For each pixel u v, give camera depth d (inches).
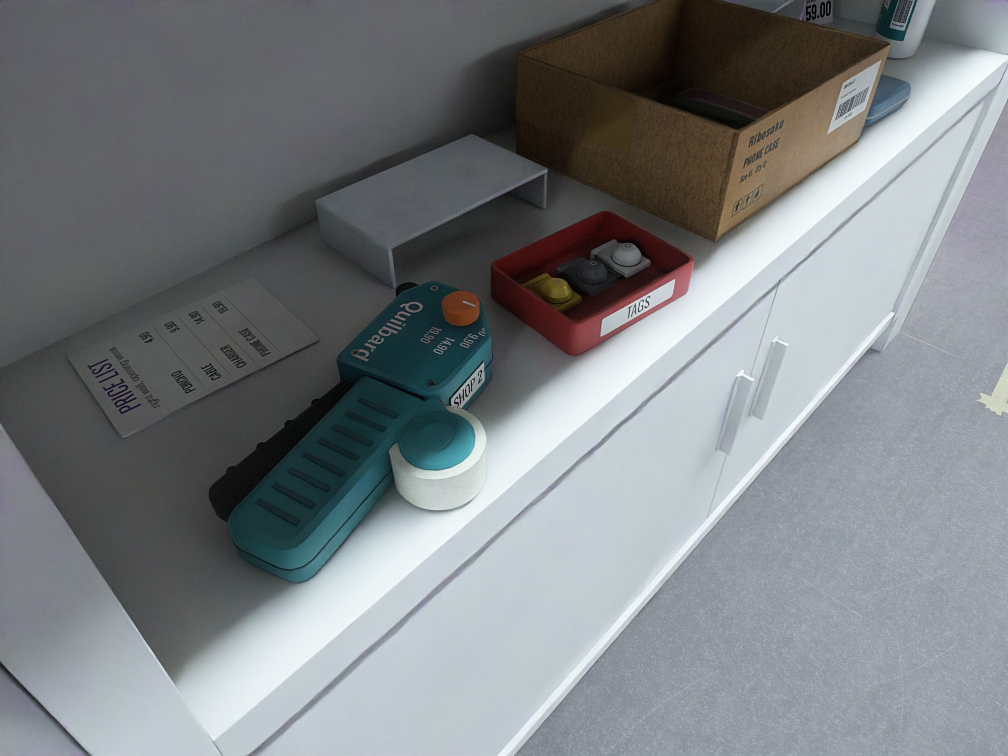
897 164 31.05
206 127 22.23
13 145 18.71
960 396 49.67
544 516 21.00
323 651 15.00
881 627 37.62
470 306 19.11
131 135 20.73
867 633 37.39
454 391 18.48
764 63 31.98
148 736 12.02
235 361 21.08
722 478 35.35
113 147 20.52
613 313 21.20
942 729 33.96
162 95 20.84
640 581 32.88
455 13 27.24
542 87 27.41
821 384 42.88
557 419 19.46
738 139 22.99
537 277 22.92
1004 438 46.91
